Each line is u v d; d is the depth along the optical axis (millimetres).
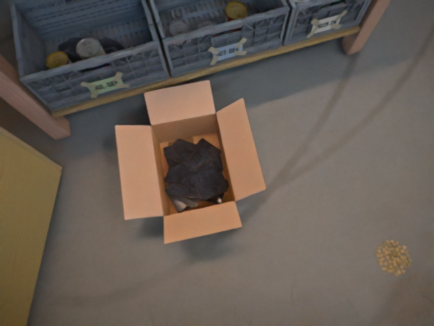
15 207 840
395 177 1116
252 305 974
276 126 1181
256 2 1155
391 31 1333
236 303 976
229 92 1229
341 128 1179
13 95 870
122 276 1000
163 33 906
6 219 807
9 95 865
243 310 969
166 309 969
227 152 975
